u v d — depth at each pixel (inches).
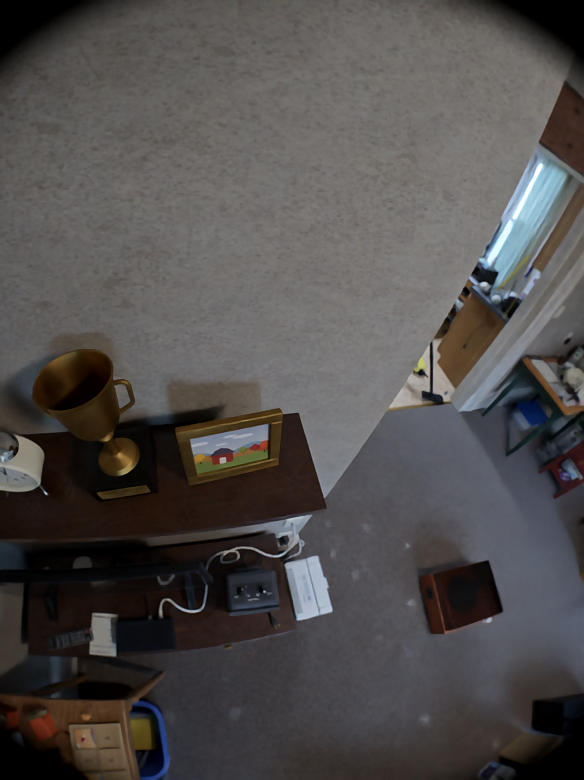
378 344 17.06
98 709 20.42
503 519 75.50
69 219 8.09
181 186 8.48
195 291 11.80
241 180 8.82
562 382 78.46
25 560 35.82
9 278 8.75
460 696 43.84
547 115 7.58
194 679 42.73
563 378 75.63
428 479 81.65
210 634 33.82
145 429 15.85
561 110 28.23
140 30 4.53
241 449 15.99
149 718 33.07
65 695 31.50
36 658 29.71
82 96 5.42
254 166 8.54
